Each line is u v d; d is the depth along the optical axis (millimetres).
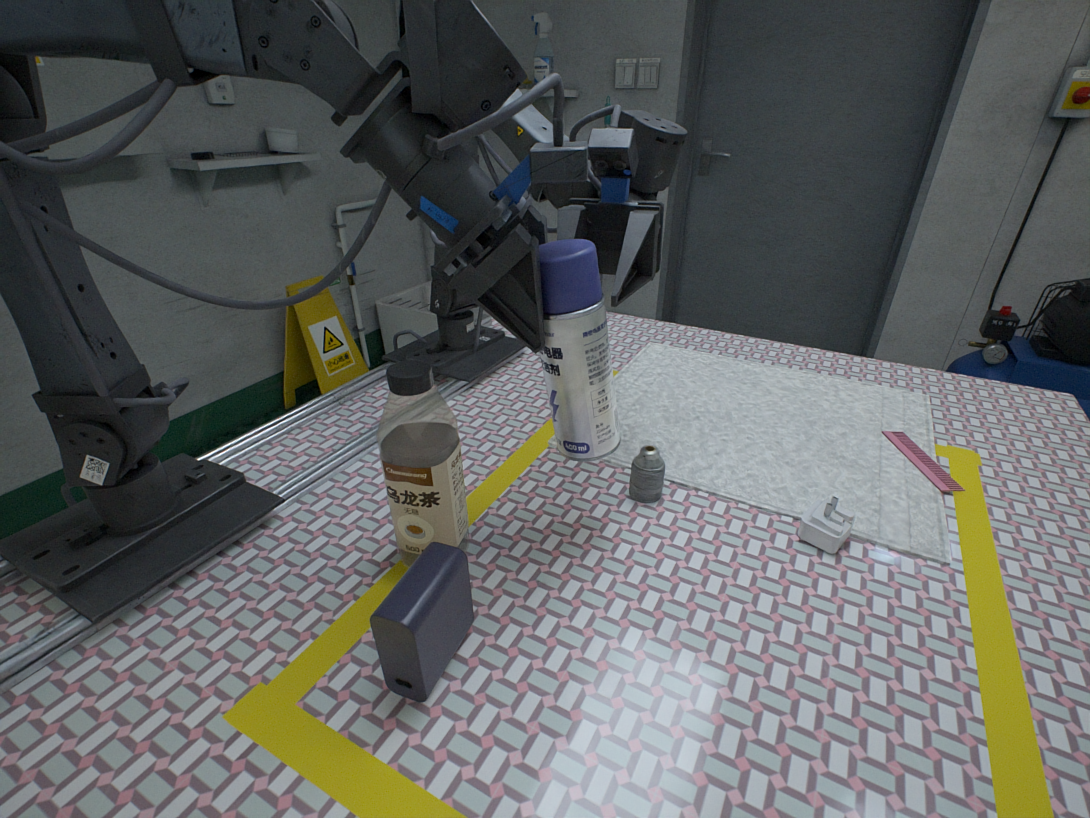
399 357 937
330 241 2482
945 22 1861
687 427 787
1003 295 1974
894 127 2049
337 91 361
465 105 378
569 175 396
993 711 424
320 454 723
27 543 535
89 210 1667
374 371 903
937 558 563
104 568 505
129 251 1786
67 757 386
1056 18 1615
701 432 775
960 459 730
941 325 2104
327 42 348
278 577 535
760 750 396
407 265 2967
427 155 380
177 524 560
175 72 352
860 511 627
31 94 401
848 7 1954
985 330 1803
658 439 758
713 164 2383
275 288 2291
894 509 631
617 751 395
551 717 416
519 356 1012
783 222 2363
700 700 429
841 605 513
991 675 451
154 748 392
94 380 443
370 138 386
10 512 1665
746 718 417
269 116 2095
